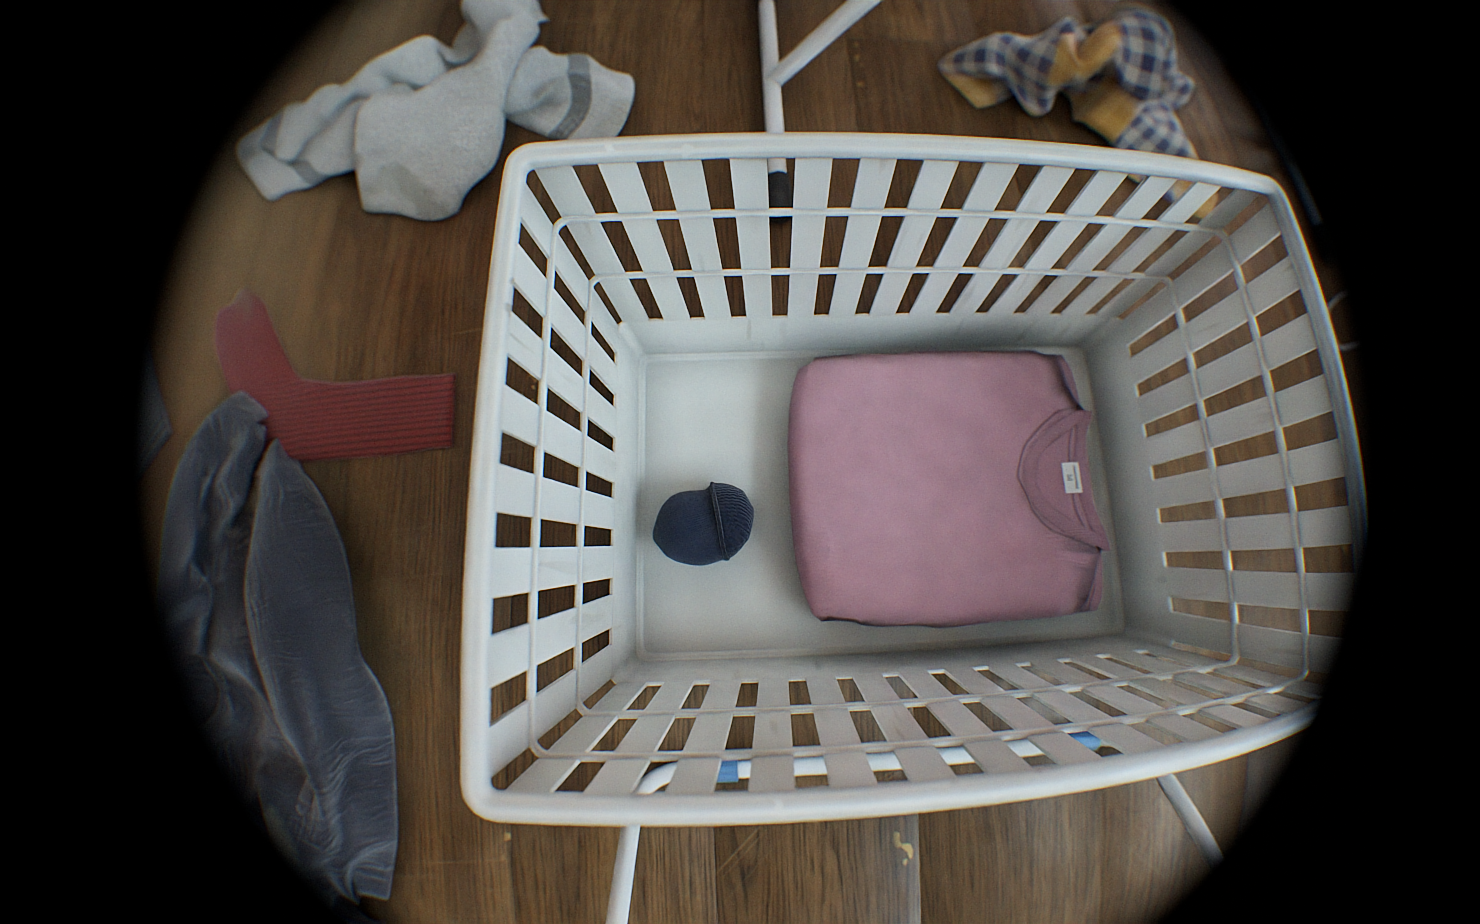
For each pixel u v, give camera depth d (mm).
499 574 290
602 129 613
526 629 313
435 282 580
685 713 368
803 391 509
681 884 457
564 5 676
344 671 445
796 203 375
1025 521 492
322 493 528
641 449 539
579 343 413
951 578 473
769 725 346
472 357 561
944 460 501
